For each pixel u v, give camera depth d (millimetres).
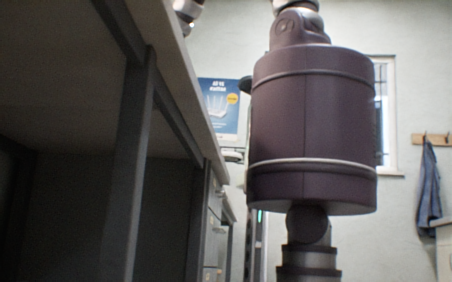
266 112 1023
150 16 666
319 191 923
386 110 6053
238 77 4332
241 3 4533
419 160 4018
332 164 938
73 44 771
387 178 3996
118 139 713
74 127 1272
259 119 1040
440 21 4343
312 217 983
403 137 4080
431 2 4400
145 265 1483
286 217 997
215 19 4506
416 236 3855
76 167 1584
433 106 4135
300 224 986
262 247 2756
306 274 955
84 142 1433
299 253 983
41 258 1511
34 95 1035
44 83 958
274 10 1198
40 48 795
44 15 684
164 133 1272
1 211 1540
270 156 984
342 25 4399
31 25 716
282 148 970
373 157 1007
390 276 3787
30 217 1549
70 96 1026
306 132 959
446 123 4087
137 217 708
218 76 4349
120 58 813
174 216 1518
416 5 4402
